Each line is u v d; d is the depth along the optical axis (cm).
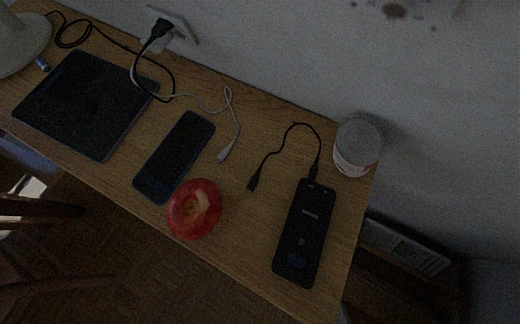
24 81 64.6
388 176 72.5
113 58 67.4
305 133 56.0
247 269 44.4
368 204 119.5
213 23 46.1
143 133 57.0
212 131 55.9
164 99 61.1
